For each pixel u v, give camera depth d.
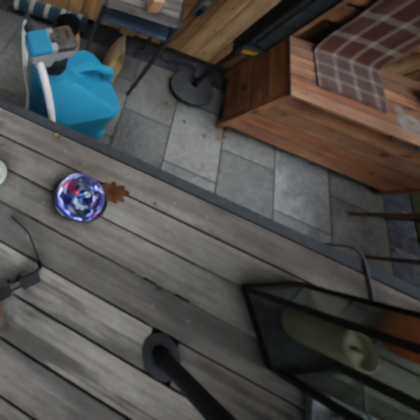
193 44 1.520
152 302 0.442
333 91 0.993
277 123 1.178
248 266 0.467
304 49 1.101
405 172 1.046
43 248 0.481
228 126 1.371
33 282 0.436
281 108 1.091
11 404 0.383
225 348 0.412
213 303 0.441
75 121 0.827
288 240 0.487
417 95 0.996
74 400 0.384
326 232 1.166
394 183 1.131
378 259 1.071
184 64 1.618
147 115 1.448
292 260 0.471
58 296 0.446
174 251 0.479
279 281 0.456
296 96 0.985
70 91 0.762
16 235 0.491
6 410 0.378
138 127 1.413
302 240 0.487
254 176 1.289
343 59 1.062
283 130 1.198
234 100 1.356
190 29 1.442
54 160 0.565
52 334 0.422
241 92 1.326
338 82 1.008
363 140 1.019
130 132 1.399
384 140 0.968
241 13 1.230
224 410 0.275
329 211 1.210
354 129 0.996
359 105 0.969
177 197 0.525
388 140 0.959
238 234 0.492
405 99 0.986
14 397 0.385
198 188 0.533
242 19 1.252
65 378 0.401
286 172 1.300
